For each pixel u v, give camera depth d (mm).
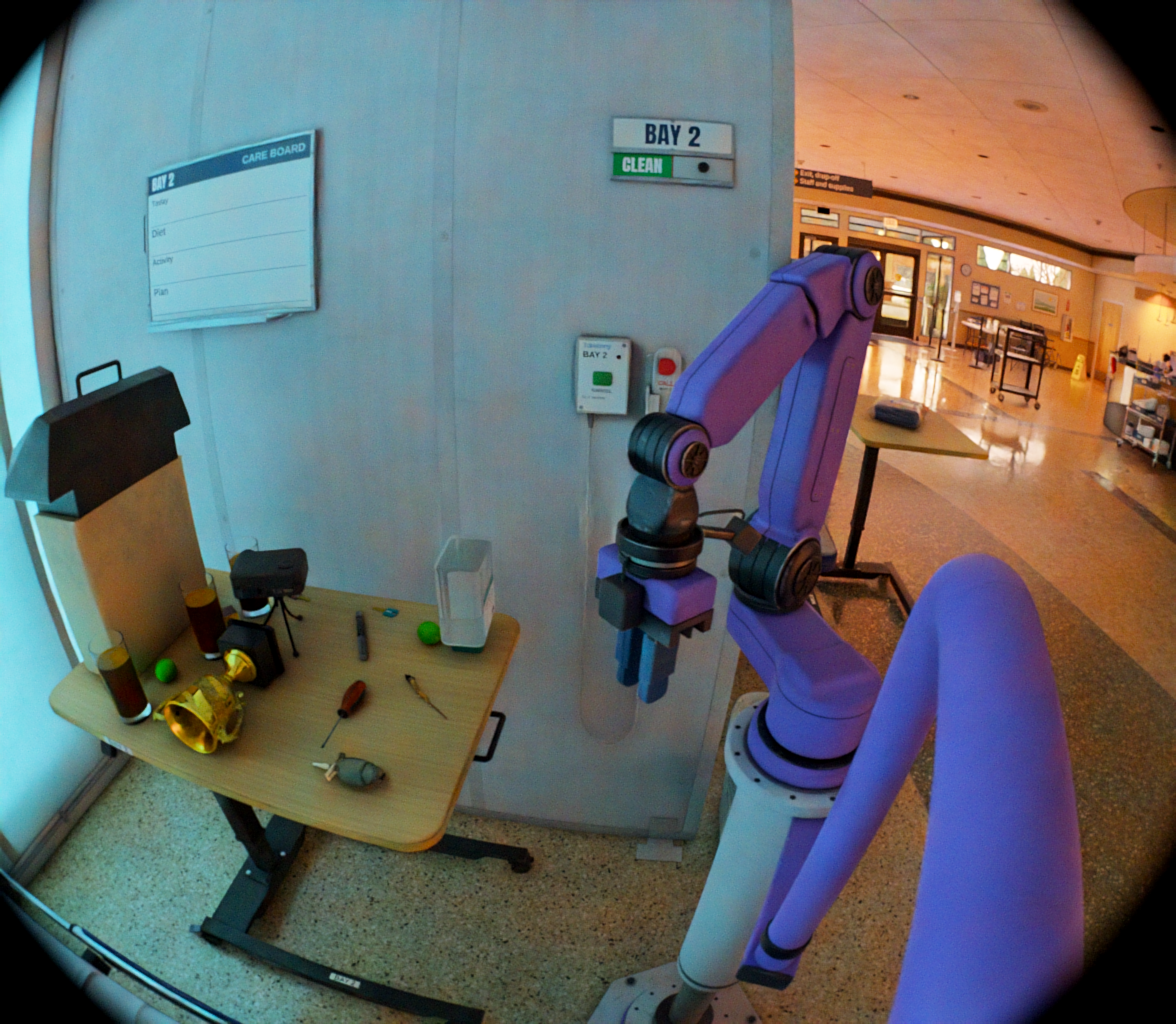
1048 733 87
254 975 965
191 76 906
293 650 940
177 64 894
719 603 1196
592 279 1001
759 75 820
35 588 1190
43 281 1105
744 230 931
